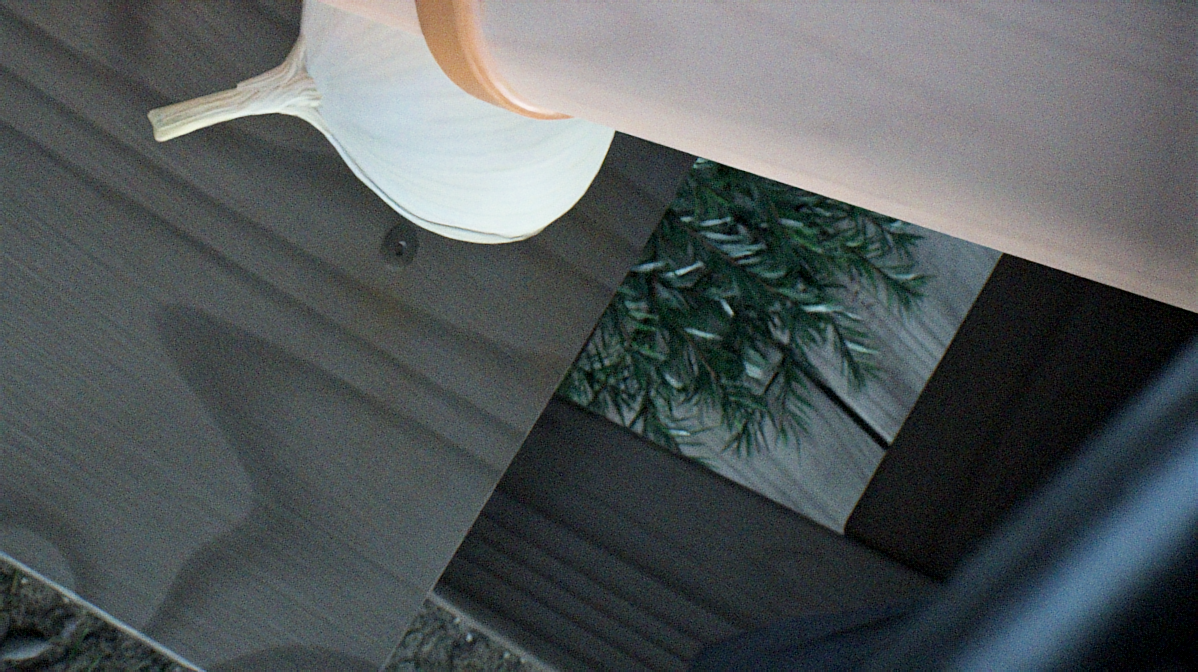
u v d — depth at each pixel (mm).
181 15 381
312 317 411
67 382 383
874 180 246
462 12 286
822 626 72
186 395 398
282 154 399
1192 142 216
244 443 408
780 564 518
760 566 520
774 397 1315
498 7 283
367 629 435
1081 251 229
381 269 418
